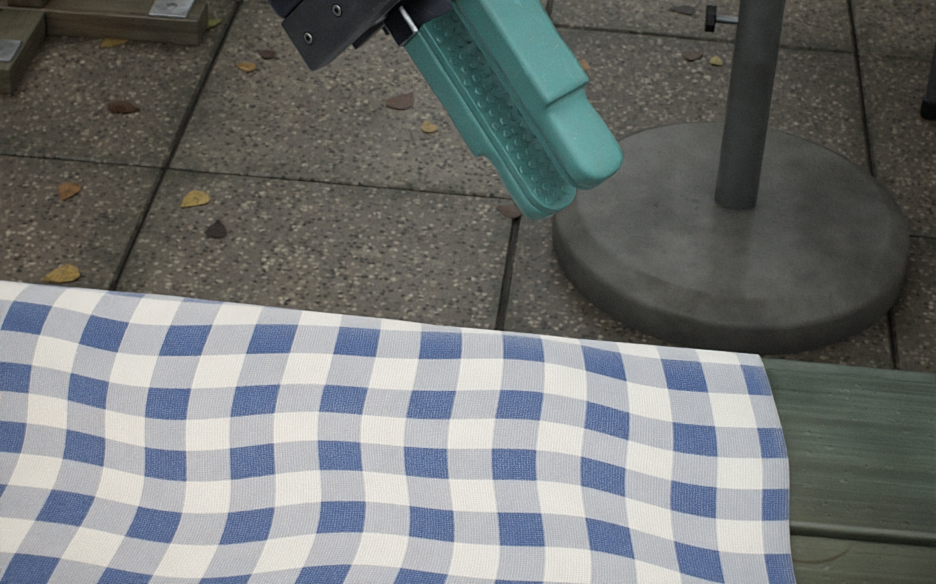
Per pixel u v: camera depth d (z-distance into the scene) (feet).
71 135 8.832
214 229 8.252
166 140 8.824
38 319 3.736
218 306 3.782
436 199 8.510
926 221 8.529
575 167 1.930
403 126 8.998
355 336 3.729
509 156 1.994
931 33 9.973
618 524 3.362
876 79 9.548
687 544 3.326
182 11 9.503
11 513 3.319
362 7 1.981
